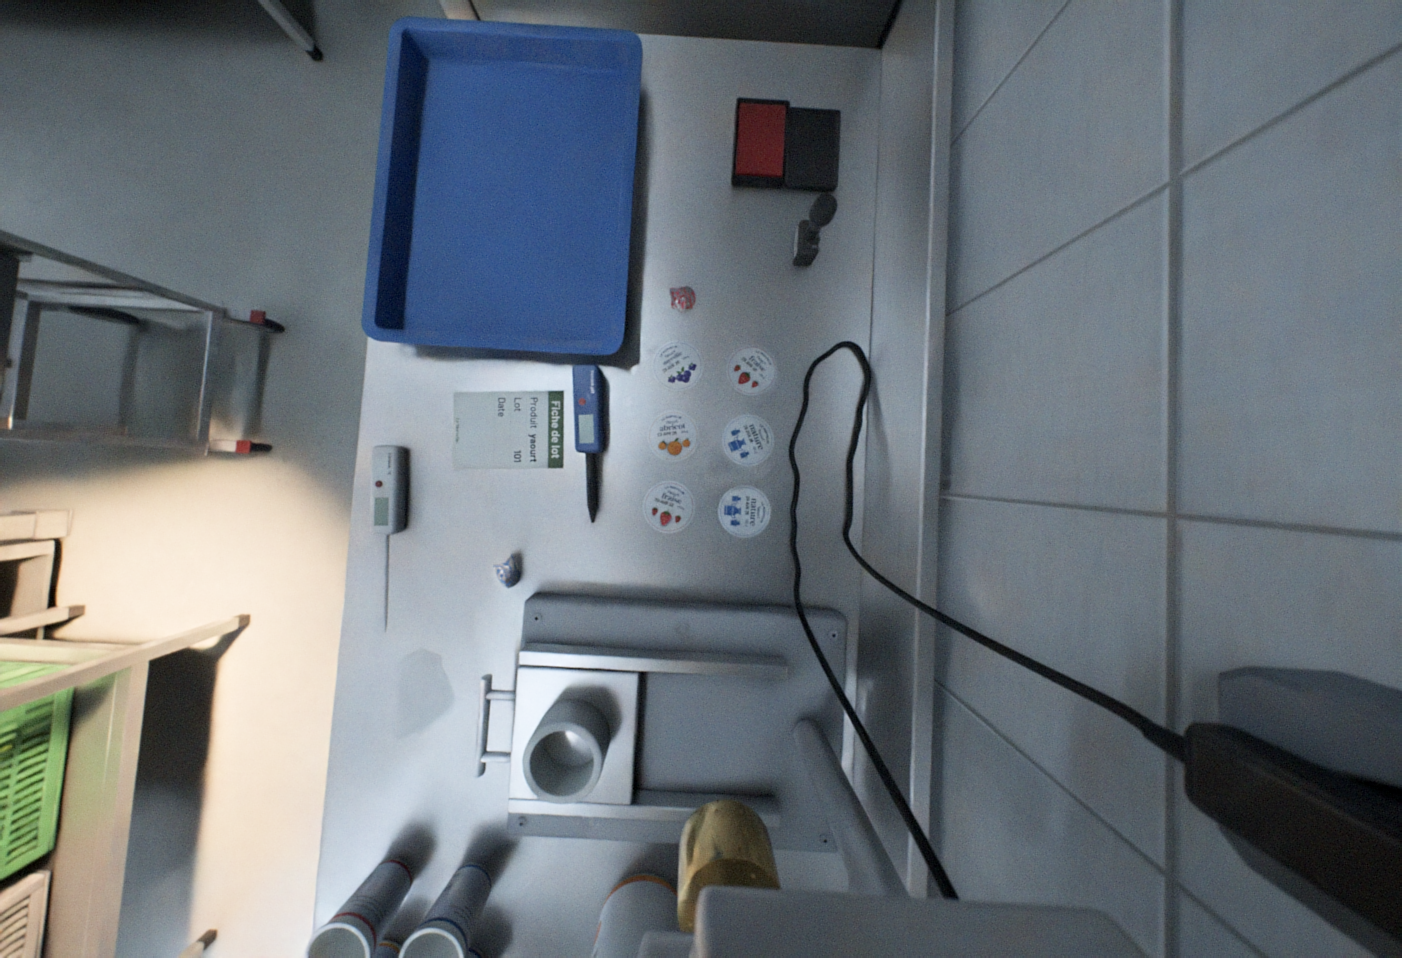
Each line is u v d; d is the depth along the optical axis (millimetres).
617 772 357
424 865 402
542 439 421
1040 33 270
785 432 424
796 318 429
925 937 83
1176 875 173
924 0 361
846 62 442
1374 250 131
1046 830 233
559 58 426
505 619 414
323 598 1159
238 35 1232
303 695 1146
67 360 1185
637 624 385
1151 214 197
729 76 441
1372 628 128
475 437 421
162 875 1123
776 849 377
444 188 429
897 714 337
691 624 385
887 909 88
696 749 380
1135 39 209
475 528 418
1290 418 148
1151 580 188
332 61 1230
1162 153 194
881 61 445
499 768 407
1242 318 162
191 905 1120
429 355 425
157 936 1115
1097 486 215
